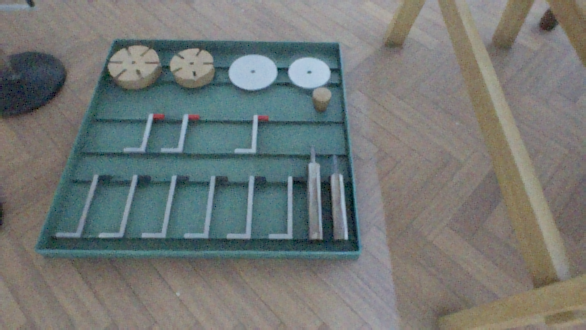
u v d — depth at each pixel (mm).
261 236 536
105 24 792
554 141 653
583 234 561
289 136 641
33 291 501
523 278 524
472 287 516
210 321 486
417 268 528
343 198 547
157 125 648
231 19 809
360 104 688
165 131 642
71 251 501
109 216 556
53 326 479
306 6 839
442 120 672
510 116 422
